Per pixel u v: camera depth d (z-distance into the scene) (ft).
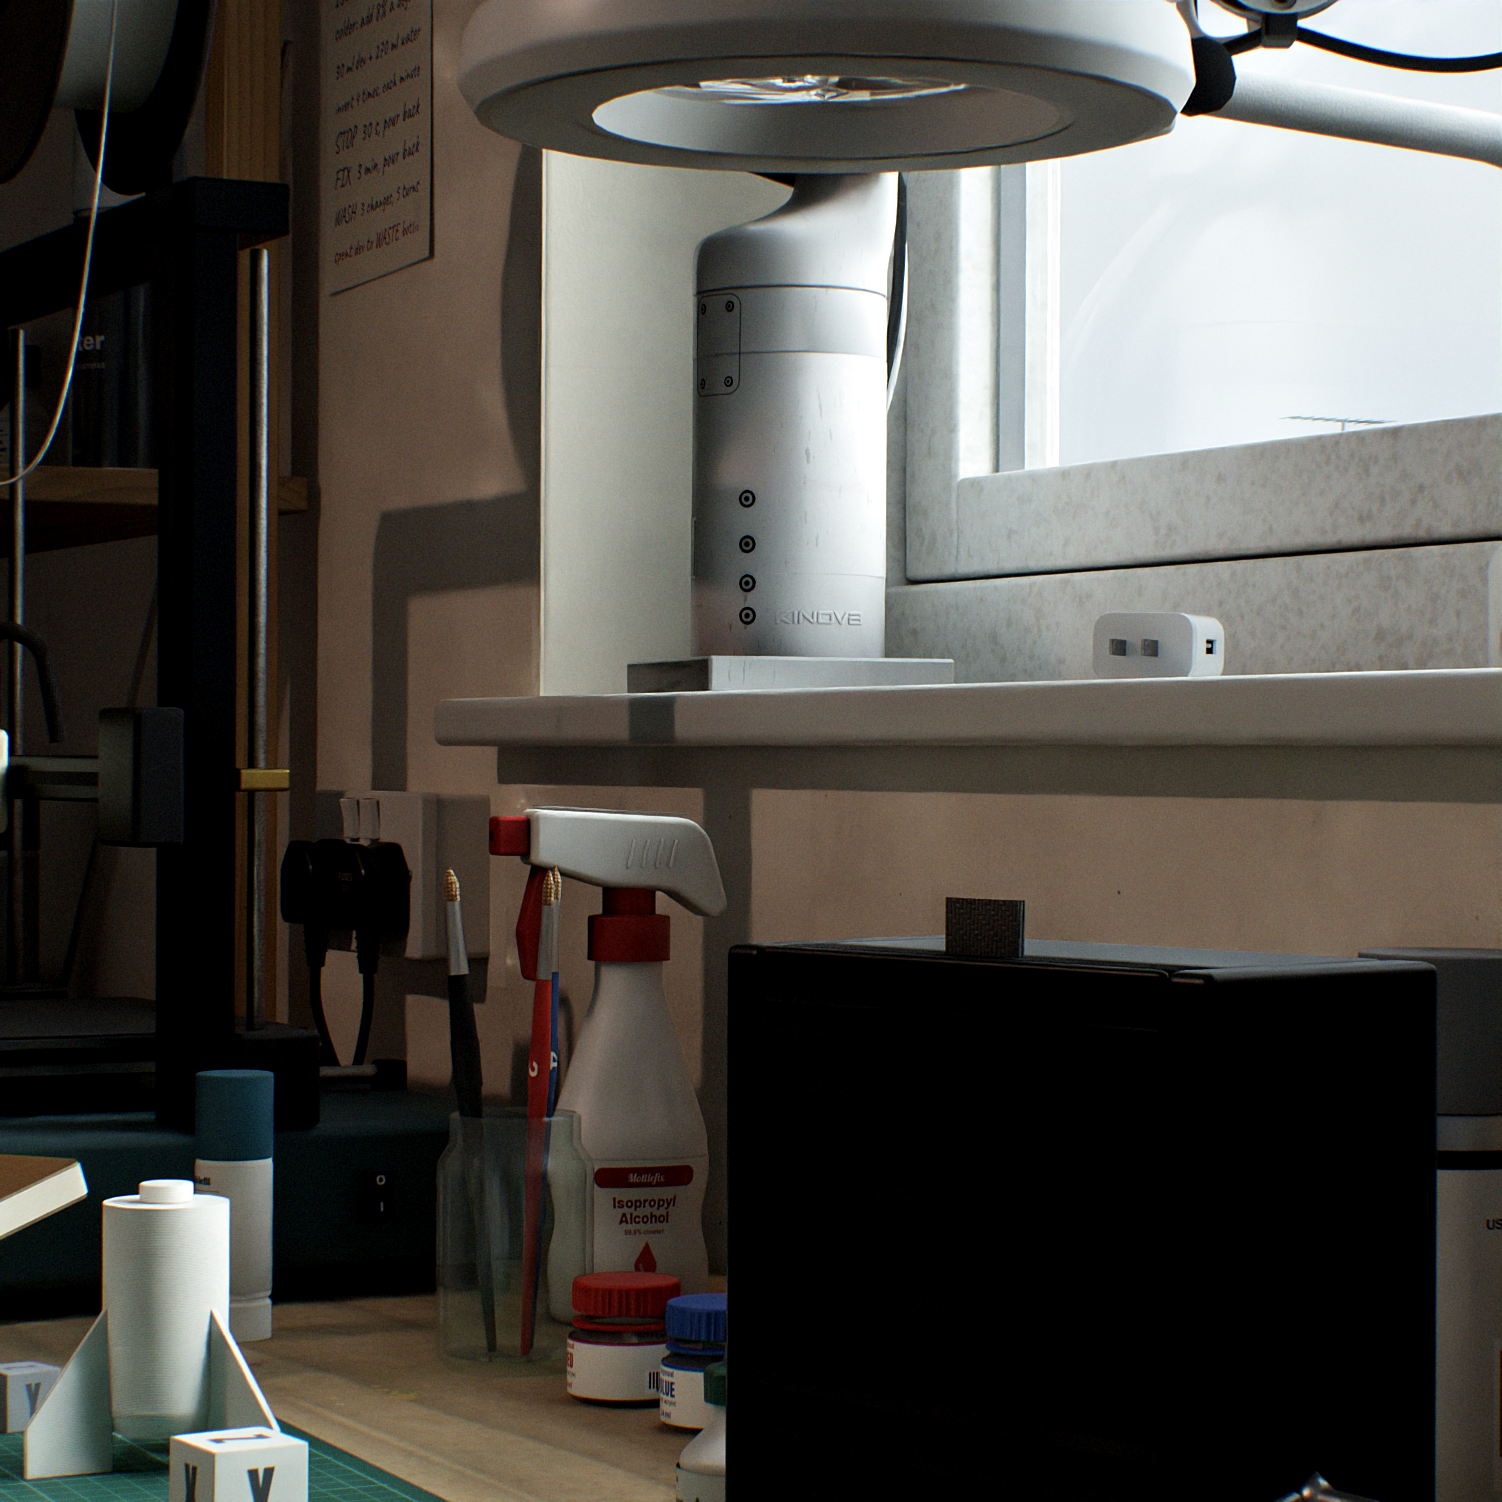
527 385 6.141
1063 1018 2.673
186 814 5.054
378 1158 5.185
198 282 5.054
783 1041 2.930
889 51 2.455
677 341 6.213
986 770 4.880
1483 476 4.886
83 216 6.947
